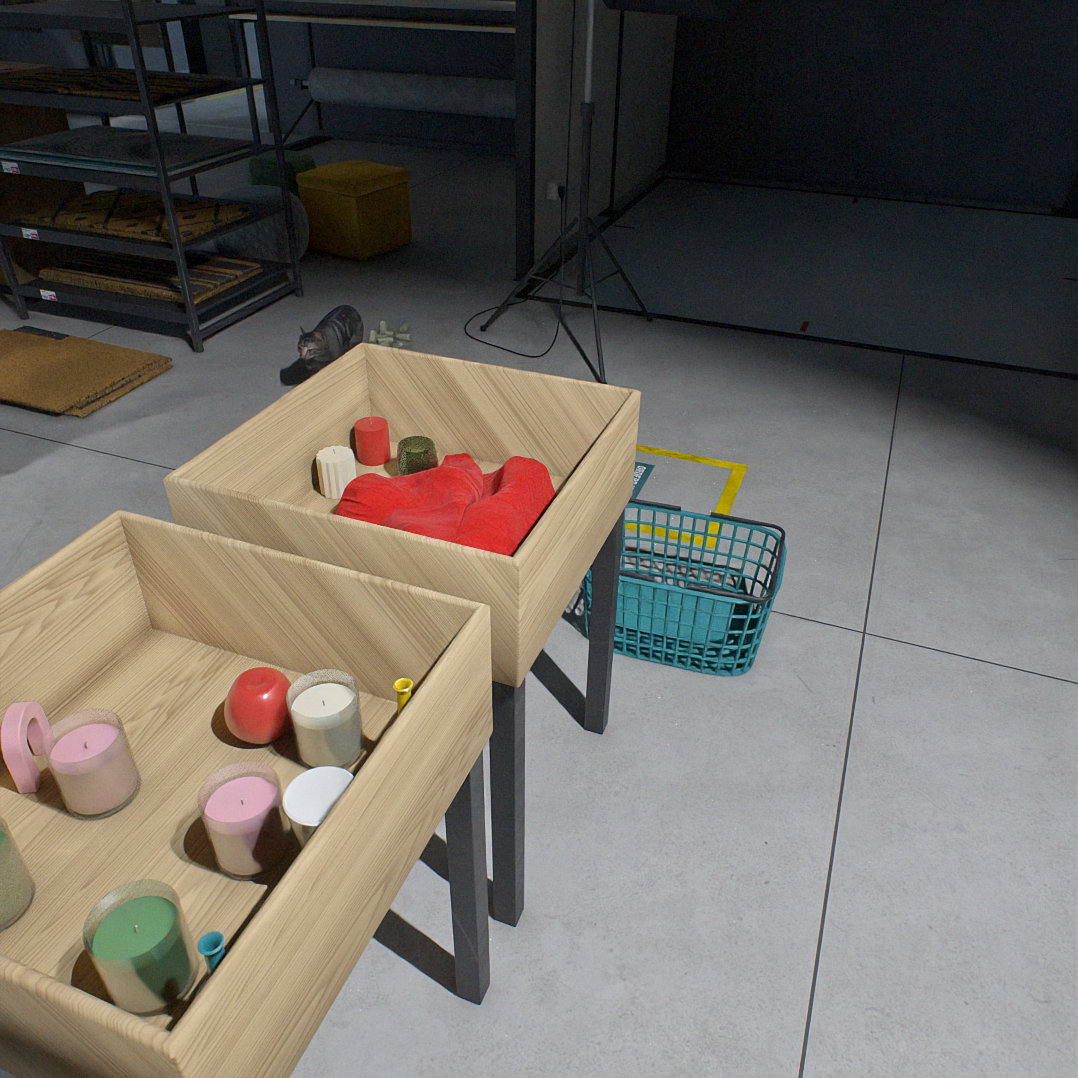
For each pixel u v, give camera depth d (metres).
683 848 1.625
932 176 5.546
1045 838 1.651
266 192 4.182
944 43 5.179
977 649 2.083
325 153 6.437
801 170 5.798
